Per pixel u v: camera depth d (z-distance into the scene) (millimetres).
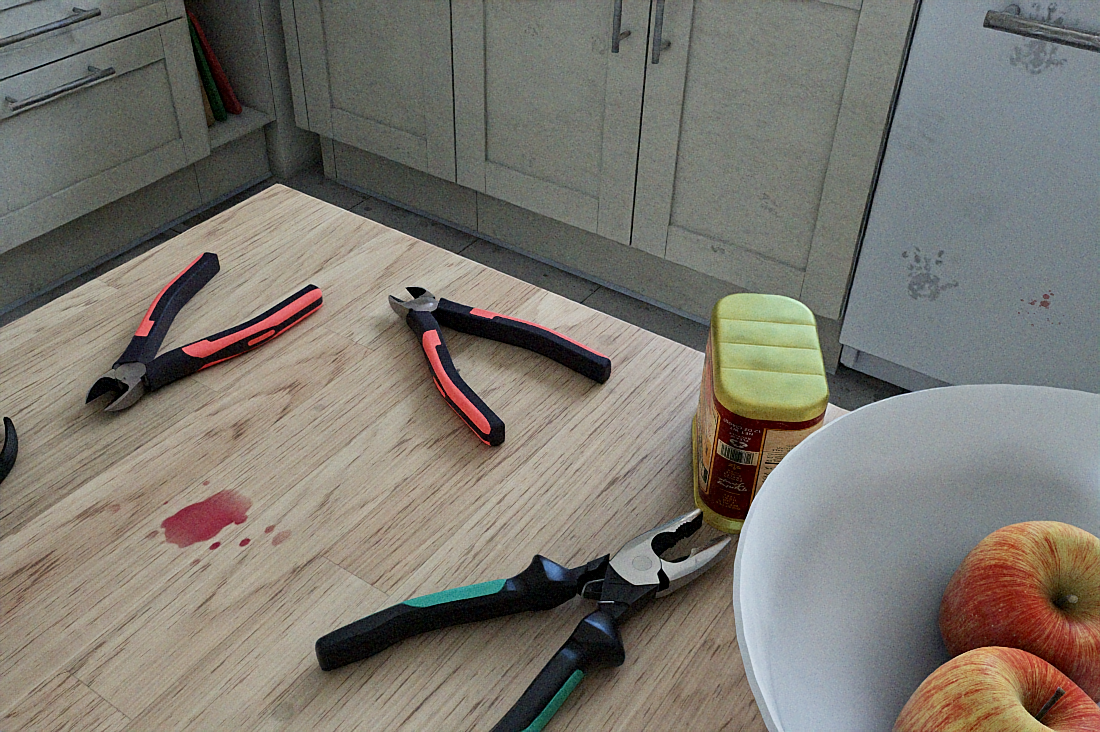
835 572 459
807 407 484
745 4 1540
